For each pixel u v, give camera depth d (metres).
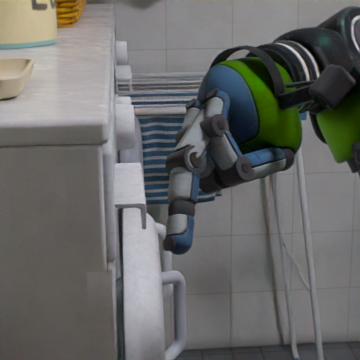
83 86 0.743
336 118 0.667
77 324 0.653
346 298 2.689
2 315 0.646
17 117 0.613
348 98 0.663
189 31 2.398
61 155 0.613
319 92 0.539
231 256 2.612
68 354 0.660
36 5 1.018
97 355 0.663
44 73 0.820
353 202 2.595
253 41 2.423
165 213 2.552
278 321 2.692
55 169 0.616
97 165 0.618
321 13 2.416
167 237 0.518
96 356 0.663
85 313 0.651
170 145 2.086
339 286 2.675
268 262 2.629
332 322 2.710
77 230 0.631
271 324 2.693
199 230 2.578
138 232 0.910
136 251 0.878
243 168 0.548
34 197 0.621
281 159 0.576
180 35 2.399
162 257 1.386
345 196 2.587
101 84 0.753
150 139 2.082
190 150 0.534
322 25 0.668
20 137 0.607
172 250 0.517
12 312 0.646
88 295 0.647
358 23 0.655
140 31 2.386
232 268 2.624
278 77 0.577
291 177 2.554
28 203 0.622
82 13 1.519
